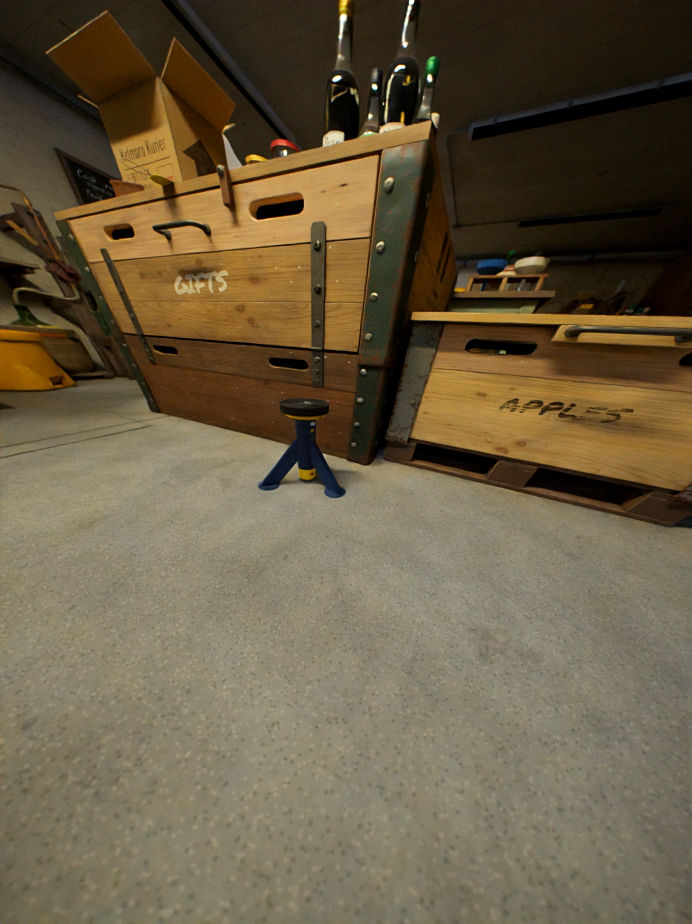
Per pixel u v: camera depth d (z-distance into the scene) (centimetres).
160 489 58.3
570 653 31.6
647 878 17.9
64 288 156.5
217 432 96.5
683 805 21.1
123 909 15.7
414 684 27.4
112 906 15.7
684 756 23.8
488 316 47.3
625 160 174.8
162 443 83.0
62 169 165.3
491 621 34.7
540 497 67.9
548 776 22.0
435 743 23.4
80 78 58.5
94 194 180.2
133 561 39.5
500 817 19.8
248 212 50.6
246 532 47.3
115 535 44.2
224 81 142.6
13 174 150.9
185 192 53.4
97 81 58.4
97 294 84.0
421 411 67.4
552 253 329.7
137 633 30.1
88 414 104.6
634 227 255.3
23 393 128.3
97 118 166.1
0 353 120.3
